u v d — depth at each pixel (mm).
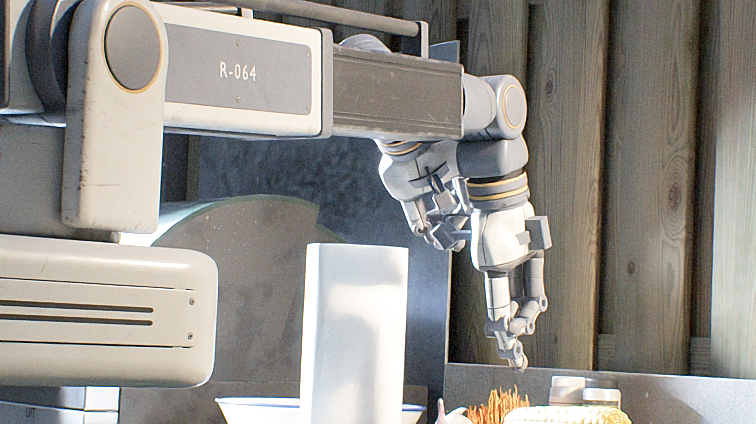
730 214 2275
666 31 2399
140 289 1114
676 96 2374
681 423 2212
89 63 1140
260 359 2471
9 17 1140
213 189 3269
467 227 2737
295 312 2523
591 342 2484
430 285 2681
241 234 2461
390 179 1804
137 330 1112
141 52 1175
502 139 1731
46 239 1084
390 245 2778
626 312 2423
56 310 1073
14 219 1145
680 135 2362
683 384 2214
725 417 2150
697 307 2357
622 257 2438
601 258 2523
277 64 1383
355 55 1492
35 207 1148
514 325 1754
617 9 2534
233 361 2448
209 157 3290
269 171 3105
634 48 2450
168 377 1133
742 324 2243
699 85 2385
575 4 2562
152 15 1189
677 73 2375
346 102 1480
